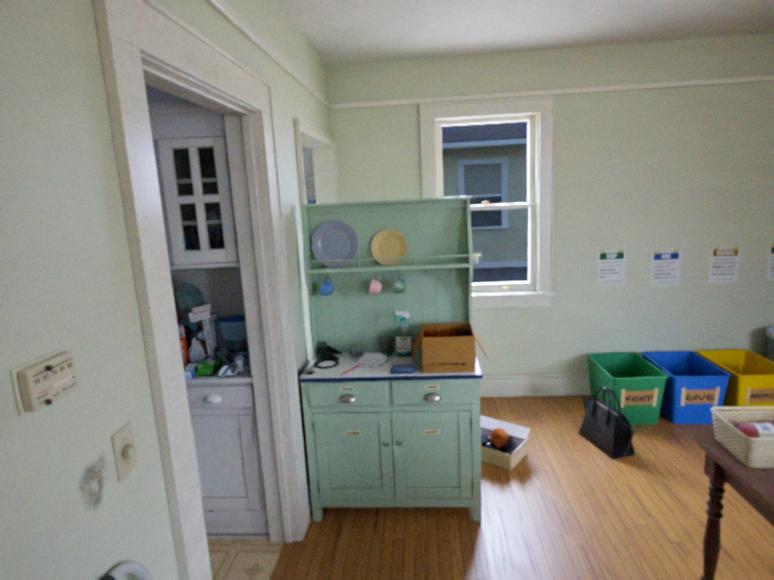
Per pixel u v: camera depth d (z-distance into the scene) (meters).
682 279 3.910
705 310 3.945
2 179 0.826
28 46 0.892
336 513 2.750
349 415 2.557
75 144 1.004
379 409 2.540
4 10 0.842
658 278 3.920
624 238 3.879
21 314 0.855
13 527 0.823
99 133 1.080
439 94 3.765
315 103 3.343
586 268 3.944
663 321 3.985
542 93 3.691
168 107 2.181
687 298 3.936
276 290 2.296
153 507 1.236
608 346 4.055
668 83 3.620
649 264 3.905
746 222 3.794
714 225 3.814
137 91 1.197
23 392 0.836
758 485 1.592
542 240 3.905
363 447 2.595
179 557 1.333
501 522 2.608
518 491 2.865
